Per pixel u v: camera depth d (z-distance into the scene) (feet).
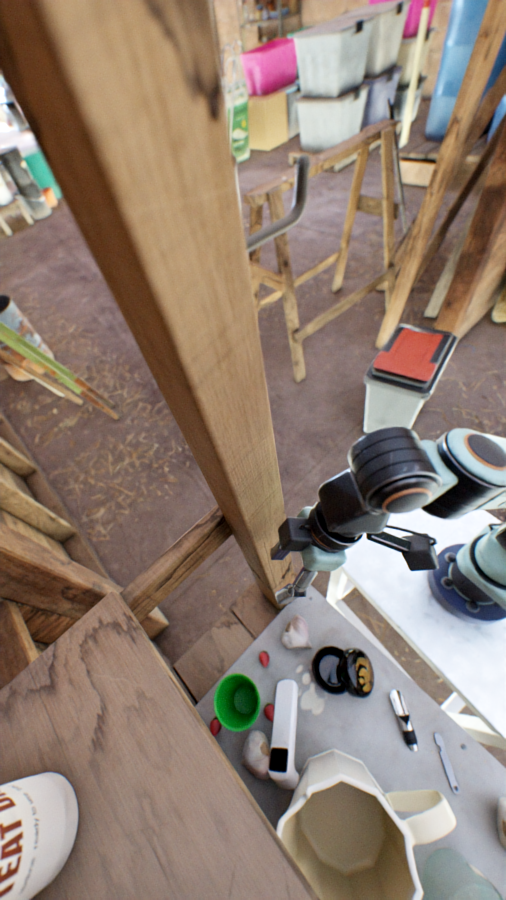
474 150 9.891
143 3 0.330
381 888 1.565
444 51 9.509
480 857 1.742
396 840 1.565
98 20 0.316
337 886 1.615
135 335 0.700
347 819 1.880
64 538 5.807
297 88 15.245
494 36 3.754
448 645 2.438
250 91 15.563
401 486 0.684
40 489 6.630
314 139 13.329
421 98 16.179
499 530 1.914
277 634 2.474
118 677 1.158
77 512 6.326
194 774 0.982
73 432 7.562
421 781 1.930
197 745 1.018
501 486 0.717
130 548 5.720
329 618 2.473
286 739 1.995
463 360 6.737
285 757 1.931
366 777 1.640
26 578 2.545
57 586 2.829
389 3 11.850
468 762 1.939
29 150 16.995
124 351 8.960
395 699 2.149
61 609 3.033
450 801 1.868
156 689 1.118
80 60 0.322
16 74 0.385
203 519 1.513
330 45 10.972
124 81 0.351
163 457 6.702
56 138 0.412
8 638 2.348
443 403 6.246
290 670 2.337
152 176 0.415
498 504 0.879
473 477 0.714
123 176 0.395
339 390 6.871
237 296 0.609
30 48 0.334
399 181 7.388
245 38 20.155
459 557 2.255
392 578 2.749
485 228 5.139
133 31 0.336
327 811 1.911
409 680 2.192
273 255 10.414
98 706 1.120
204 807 0.939
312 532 0.968
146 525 5.913
